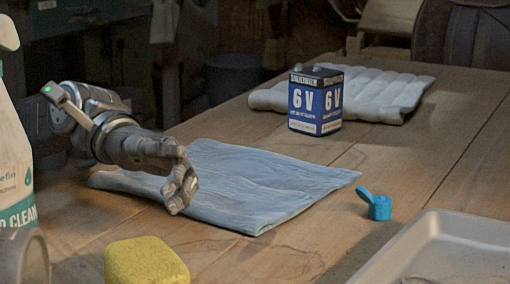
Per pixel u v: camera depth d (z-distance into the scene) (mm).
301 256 890
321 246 916
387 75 1673
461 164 1197
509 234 903
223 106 1458
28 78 3279
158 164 916
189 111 4346
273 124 1361
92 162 2961
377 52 2087
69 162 3025
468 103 1531
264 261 876
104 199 1027
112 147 911
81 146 950
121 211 993
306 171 1136
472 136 1332
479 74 1766
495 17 1911
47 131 994
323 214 1003
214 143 1234
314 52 4518
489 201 1061
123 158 912
